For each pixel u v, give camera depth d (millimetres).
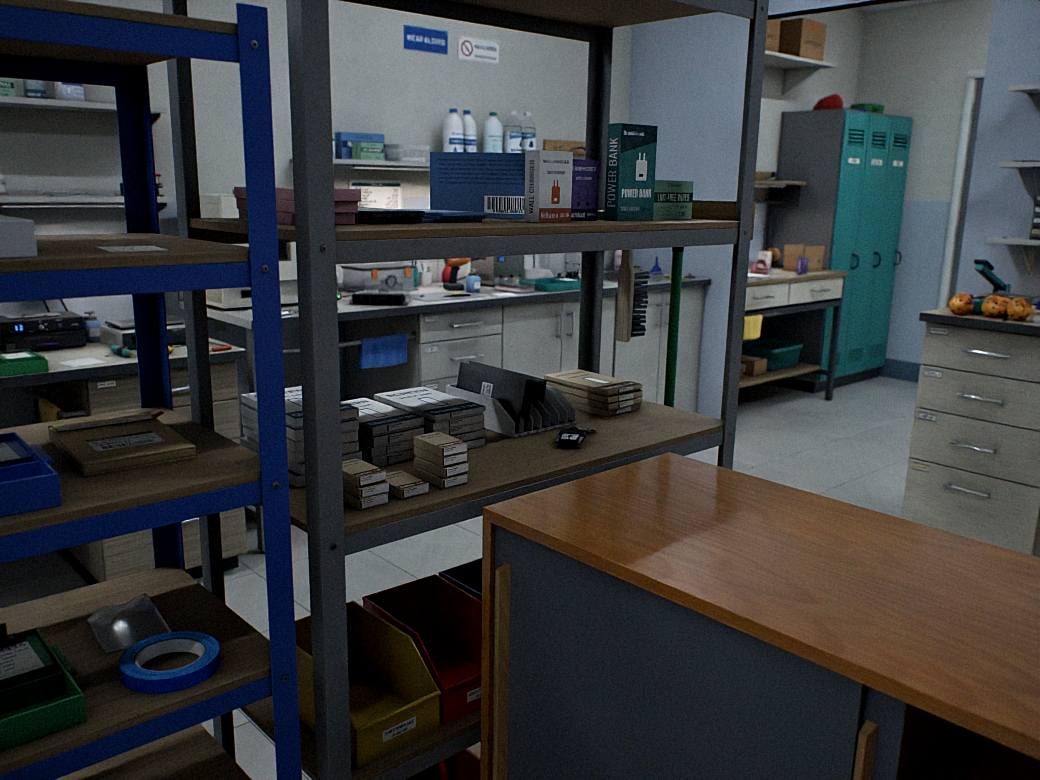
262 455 1063
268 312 1034
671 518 1231
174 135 1300
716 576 1050
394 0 1501
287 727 1160
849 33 6161
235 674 1113
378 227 1178
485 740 1338
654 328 4428
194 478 1039
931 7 5892
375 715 1405
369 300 3379
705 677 1016
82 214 3138
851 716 885
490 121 4094
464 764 1745
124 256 920
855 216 5790
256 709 1422
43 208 3053
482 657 1313
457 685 1386
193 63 3293
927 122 6016
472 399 1666
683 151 4627
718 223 1576
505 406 1619
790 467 4354
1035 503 3014
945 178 5981
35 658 1083
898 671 850
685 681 1040
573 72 4542
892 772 875
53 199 2885
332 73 3667
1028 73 3395
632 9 1613
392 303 3388
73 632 1207
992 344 3044
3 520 903
